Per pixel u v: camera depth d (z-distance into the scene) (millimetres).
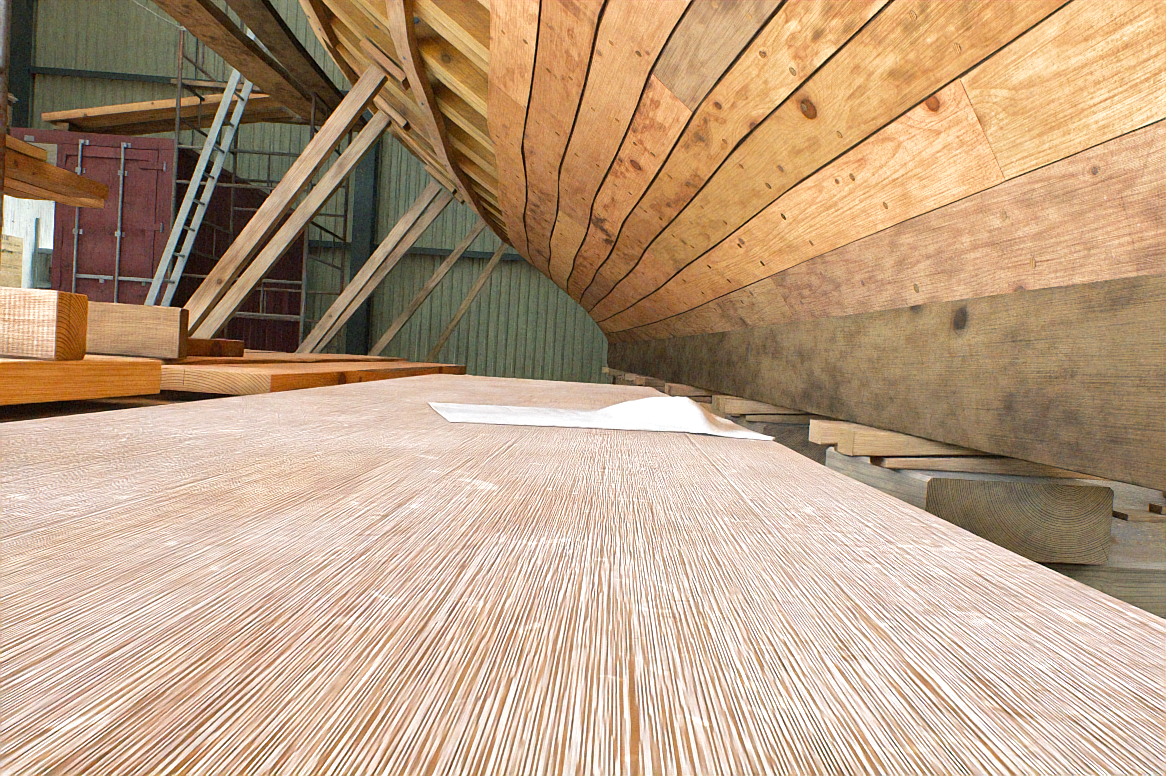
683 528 314
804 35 1993
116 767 119
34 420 521
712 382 4643
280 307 15074
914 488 2129
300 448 470
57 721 131
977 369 1855
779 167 2488
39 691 141
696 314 4668
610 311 7349
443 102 4480
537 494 368
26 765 118
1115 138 1375
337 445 493
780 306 3269
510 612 200
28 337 1297
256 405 733
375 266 7054
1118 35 1295
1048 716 158
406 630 183
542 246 6064
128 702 139
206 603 193
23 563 215
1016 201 1660
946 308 2014
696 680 165
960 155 1776
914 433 2142
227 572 218
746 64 2250
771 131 2384
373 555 245
